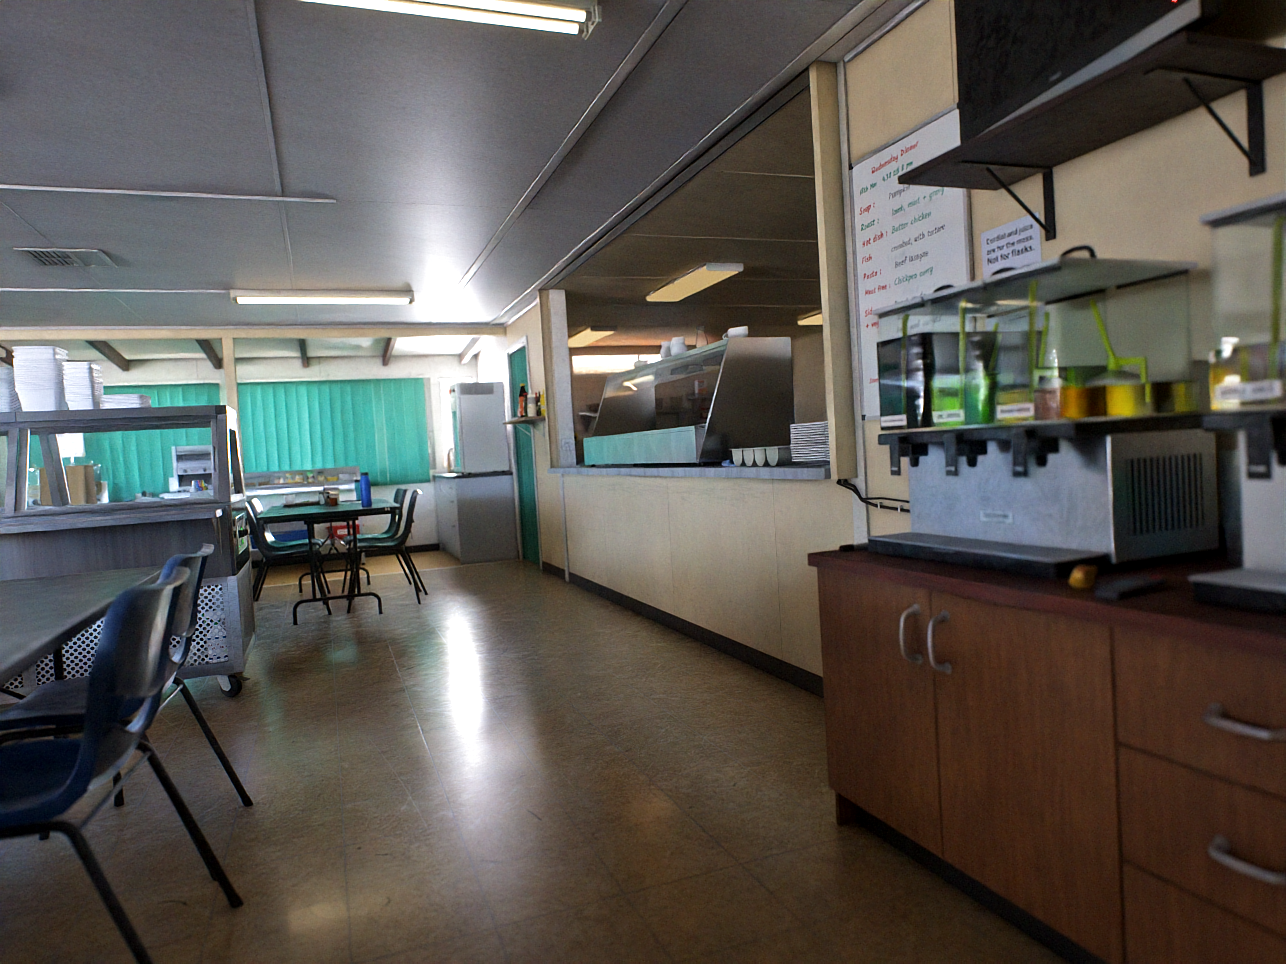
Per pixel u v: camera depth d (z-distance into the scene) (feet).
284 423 30.250
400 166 12.314
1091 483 5.585
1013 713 5.325
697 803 8.073
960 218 8.120
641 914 6.207
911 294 8.858
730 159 12.876
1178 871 4.338
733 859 6.944
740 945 5.749
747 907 6.214
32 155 11.071
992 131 6.296
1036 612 5.093
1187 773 4.254
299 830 8.011
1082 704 4.825
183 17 7.968
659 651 14.198
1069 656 4.887
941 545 6.319
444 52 8.960
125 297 19.997
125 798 9.085
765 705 10.945
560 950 5.818
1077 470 5.682
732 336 15.189
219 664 12.712
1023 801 5.298
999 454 6.325
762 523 12.321
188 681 14.107
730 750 9.415
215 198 13.069
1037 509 6.024
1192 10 5.096
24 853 7.875
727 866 6.835
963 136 7.443
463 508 27.602
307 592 23.485
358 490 23.555
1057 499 5.854
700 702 11.242
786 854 6.973
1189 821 4.262
